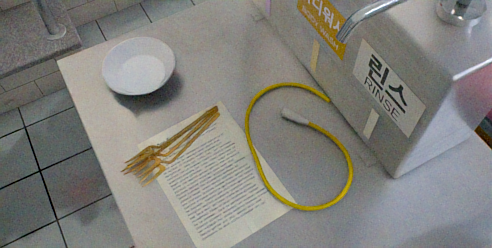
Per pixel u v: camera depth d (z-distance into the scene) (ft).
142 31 2.299
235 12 2.350
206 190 1.843
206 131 1.986
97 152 1.948
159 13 6.447
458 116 1.580
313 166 1.887
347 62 1.764
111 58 2.126
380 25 1.475
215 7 2.372
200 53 2.215
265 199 1.817
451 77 1.297
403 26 1.398
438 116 1.464
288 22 2.087
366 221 1.760
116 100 2.085
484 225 1.740
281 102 2.055
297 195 1.823
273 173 1.874
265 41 2.243
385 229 1.742
